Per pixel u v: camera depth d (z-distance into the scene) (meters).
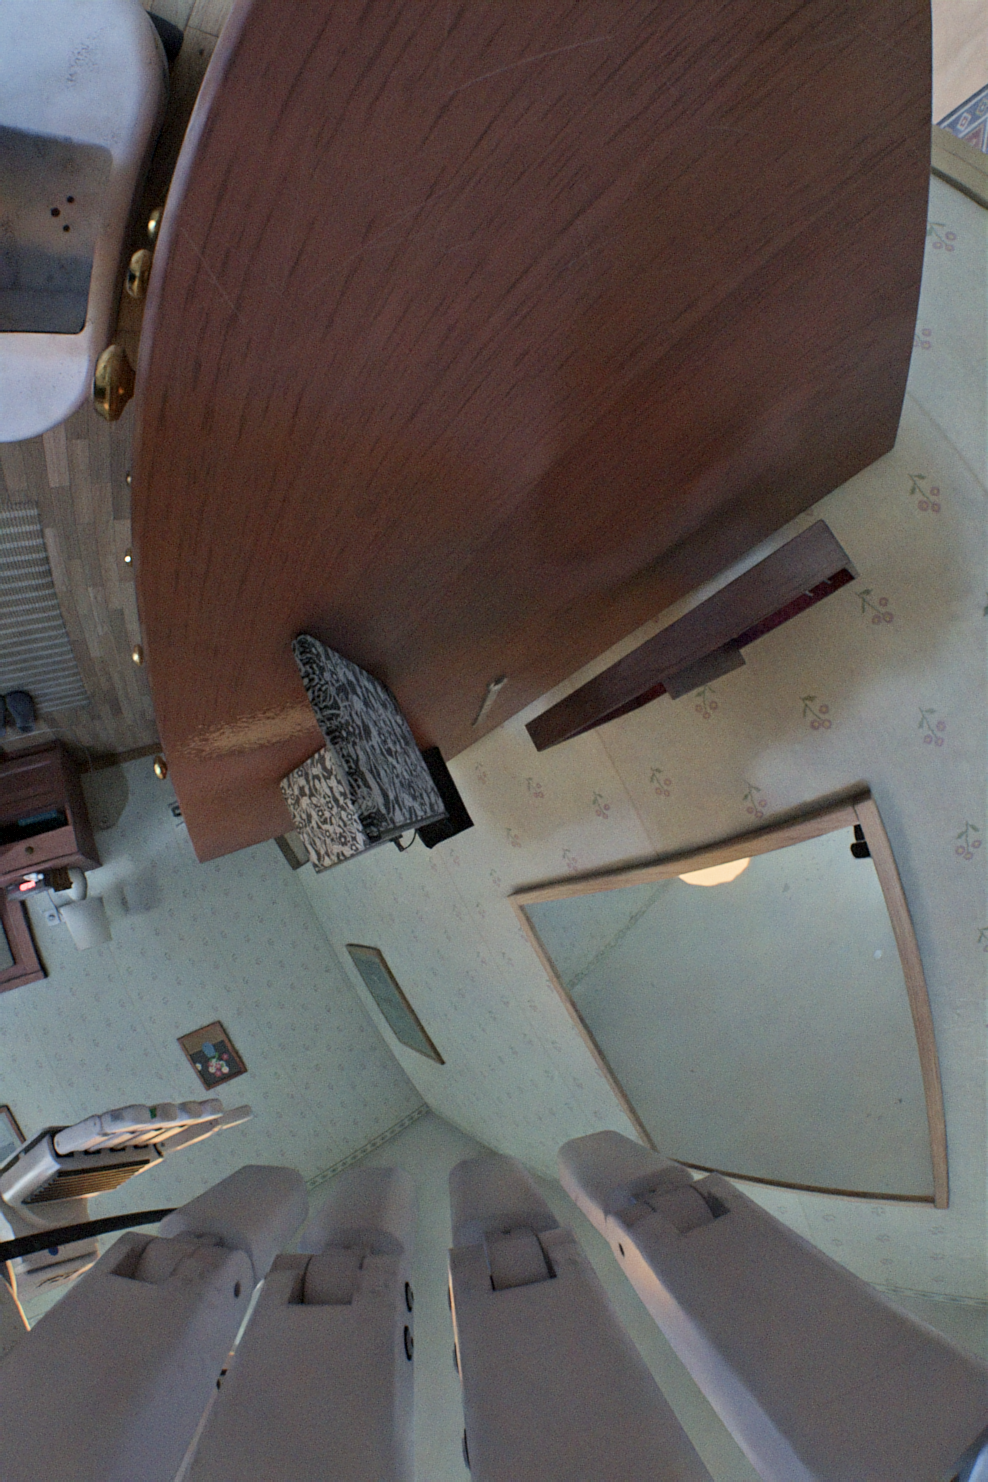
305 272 0.052
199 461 0.082
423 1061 1.559
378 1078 1.786
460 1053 1.218
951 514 0.230
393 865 1.135
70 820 1.229
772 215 0.057
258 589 0.142
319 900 1.896
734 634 0.178
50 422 0.278
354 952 1.664
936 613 0.264
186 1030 1.388
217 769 0.284
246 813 0.454
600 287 0.078
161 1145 0.169
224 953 1.678
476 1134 1.451
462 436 0.120
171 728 0.195
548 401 0.118
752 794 0.438
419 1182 1.254
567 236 0.062
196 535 0.103
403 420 0.104
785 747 0.401
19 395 0.224
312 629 0.187
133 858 1.592
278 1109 1.430
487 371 0.098
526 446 0.136
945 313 0.160
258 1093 1.422
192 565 0.112
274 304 0.056
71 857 1.161
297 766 0.380
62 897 1.288
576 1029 0.750
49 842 1.126
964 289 0.137
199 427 0.073
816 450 0.213
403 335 0.077
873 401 0.167
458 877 0.908
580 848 0.641
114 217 0.141
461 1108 1.445
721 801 0.467
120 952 1.367
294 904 2.006
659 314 0.091
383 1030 1.860
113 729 1.526
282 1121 1.405
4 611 0.695
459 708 0.467
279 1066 1.553
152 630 0.126
